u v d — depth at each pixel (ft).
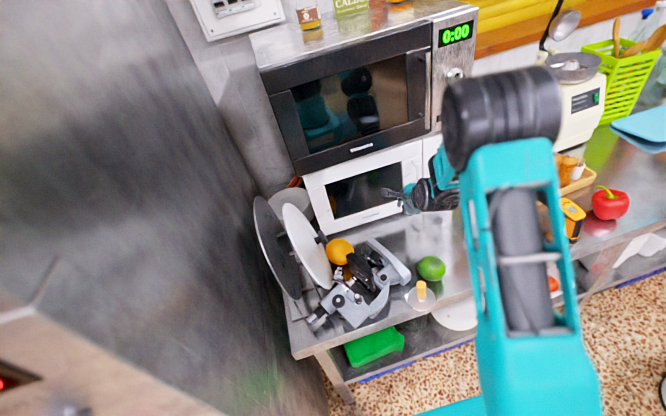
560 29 3.227
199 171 2.103
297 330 2.559
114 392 1.022
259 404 1.826
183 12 2.797
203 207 1.961
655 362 4.113
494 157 0.950
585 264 4.223
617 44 3.591
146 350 1.033
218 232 2.084
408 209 2.461
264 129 3.708
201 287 1.576
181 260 1.463
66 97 1.047
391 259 2.541
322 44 2.112
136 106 1.516
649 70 3.355
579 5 4.190
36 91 0.927
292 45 2.238
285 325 3.138
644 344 4.283
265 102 3.506
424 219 3.182
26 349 0.783
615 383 4.031
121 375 0.969
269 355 2.311
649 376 4.017
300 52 2.072
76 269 0.862
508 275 0.946
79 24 1.262
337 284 2.586
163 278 1.267
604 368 4.170
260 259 2.998
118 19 1.631
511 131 0.933
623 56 3.243
